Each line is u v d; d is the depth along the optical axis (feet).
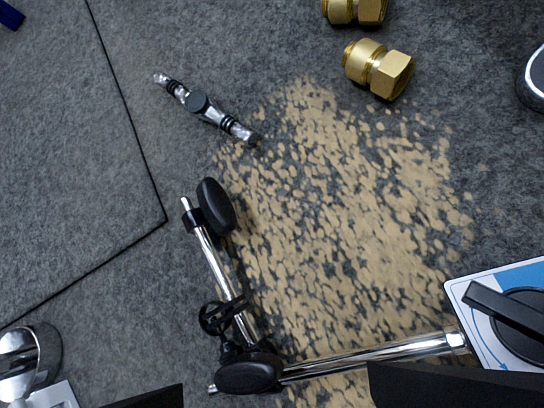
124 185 0.976
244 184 0.837
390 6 0.786
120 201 0.968
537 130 0.617
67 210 1.048
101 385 0.873
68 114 1.152
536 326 0.351
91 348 0.913
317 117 0.796
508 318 0.366
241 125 0.817
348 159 0.744
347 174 0.739
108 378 0.870
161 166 0.958
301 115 0.816
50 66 1.253
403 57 0.644
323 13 0.796
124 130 1.027
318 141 0.784
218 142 0.897
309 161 0.782
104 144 1.048
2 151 1.252
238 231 0.815
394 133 0.718
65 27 1.269
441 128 0.682
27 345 0.913
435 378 0.175
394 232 0.673
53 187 1.098
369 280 0.673
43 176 1.130
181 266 0.857
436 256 0.636
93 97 1.120
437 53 0.719
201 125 0.933
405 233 0.664
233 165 0.862
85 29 1.219
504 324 0.384
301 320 0.709
